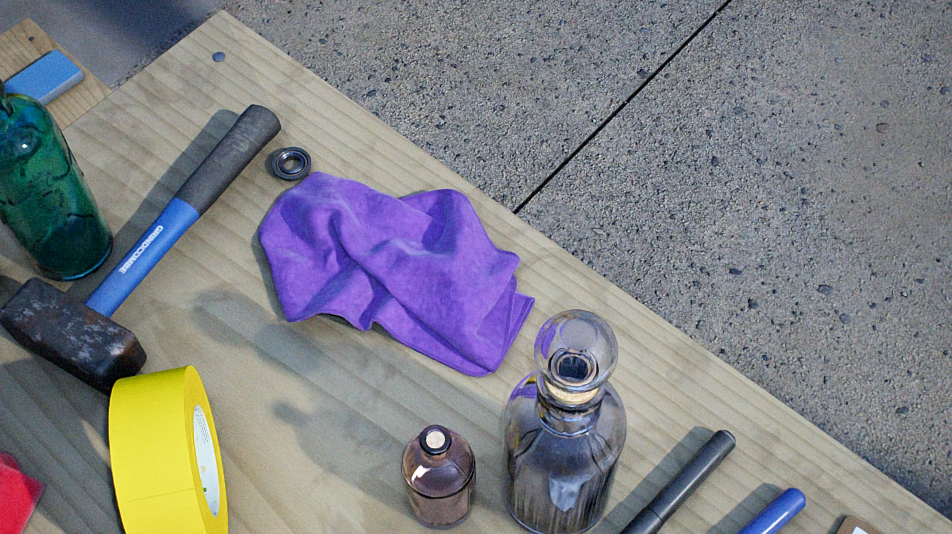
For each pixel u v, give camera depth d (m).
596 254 1.883
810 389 1.752
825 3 2.173
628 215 1.923
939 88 2.061
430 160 0.996
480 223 0.947
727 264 1.871
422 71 2.093
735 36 2.131
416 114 2.041
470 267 0.912
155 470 0.713
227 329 0.911
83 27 2.157
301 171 0.984
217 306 0.922
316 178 0.977
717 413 0.869
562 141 2.006
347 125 1.017
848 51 2.109
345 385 0.884
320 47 2.126
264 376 0.889
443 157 1.990
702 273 1.862
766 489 0.837
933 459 1.691
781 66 2.092
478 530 0.823
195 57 1.061
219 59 1.058
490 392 0.880
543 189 1.953
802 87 2.065
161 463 0.714
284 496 0.837
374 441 0.859
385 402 0.876
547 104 2.050
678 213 1.924
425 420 0.868
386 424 0.867
